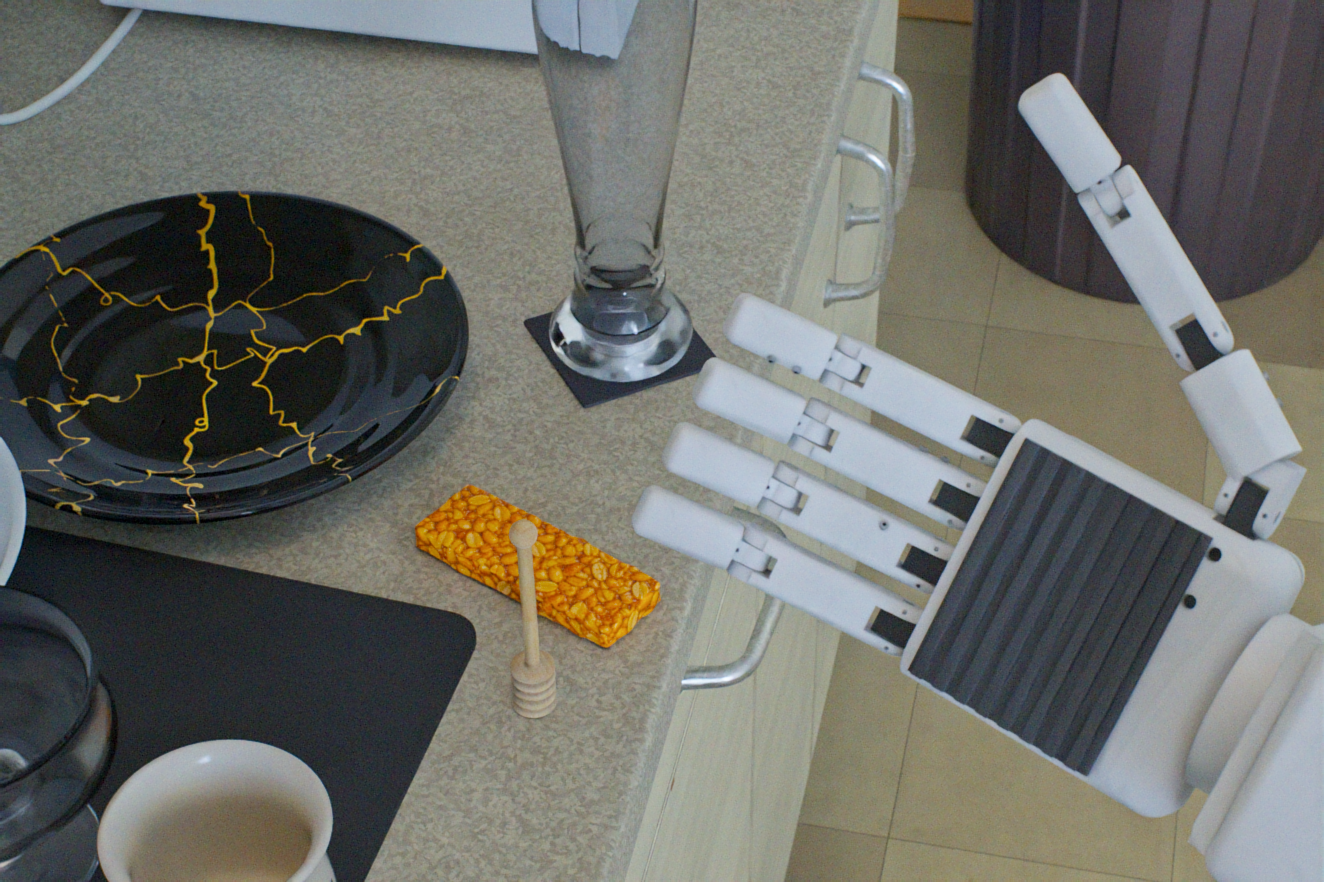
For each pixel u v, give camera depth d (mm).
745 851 1743
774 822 1916
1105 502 661
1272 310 2797
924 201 2959
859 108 1809
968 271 2856
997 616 672
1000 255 2878
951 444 688
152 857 1005
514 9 1499
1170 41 2564
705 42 1551
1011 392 2693
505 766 1104
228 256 1363
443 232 1404
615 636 1154
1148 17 2548
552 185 1437
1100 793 2266
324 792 973
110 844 957
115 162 1458
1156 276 658
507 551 1187
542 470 1252
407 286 1328
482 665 1150
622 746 1112
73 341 1314
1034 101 651
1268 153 2668
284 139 1474
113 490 1216
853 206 1863
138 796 979
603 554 1185
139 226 1366
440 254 1388
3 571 1107
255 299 1346
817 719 2160
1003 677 671
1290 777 597
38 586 1186
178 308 1341
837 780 2280
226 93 1512
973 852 2216
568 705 1131
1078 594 662
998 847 2220
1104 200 659
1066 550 664
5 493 1156
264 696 1131
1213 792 612
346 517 1226
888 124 2049
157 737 1113
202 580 1188
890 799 2262
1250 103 2618
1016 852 2215
